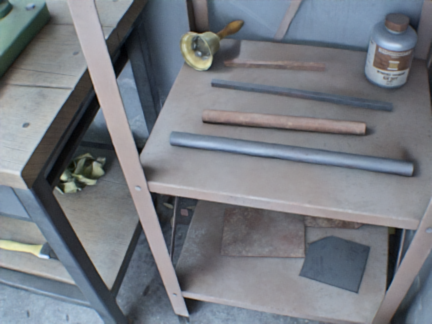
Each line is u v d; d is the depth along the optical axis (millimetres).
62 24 874
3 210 777
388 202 708
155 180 770
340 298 1038
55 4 927
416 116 823
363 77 902
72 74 761
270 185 746
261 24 1007
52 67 779
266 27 1010
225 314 1180
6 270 1119
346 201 715
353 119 828
